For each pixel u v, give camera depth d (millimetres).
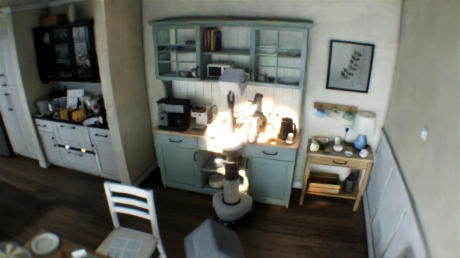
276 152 2895
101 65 2765
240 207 2865
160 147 3263
